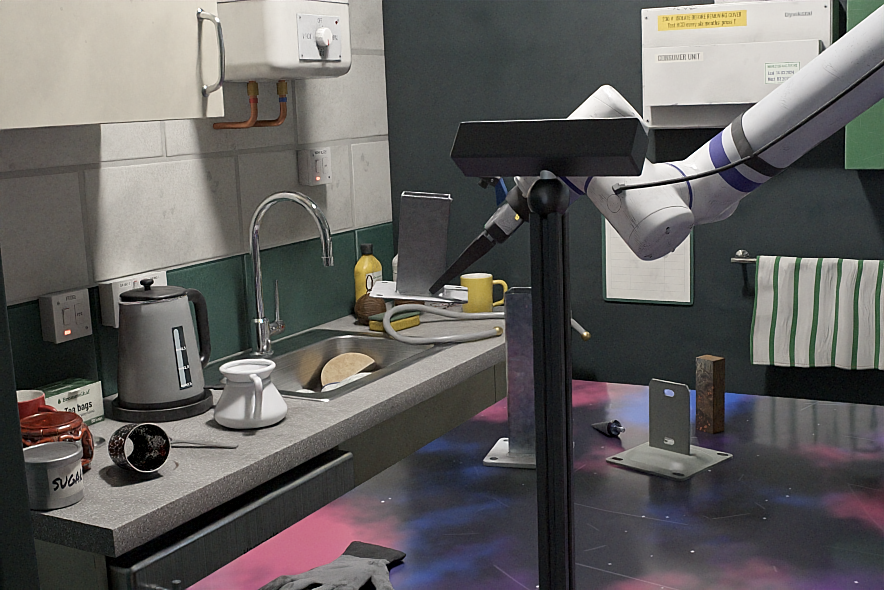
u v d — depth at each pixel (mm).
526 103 2742
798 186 2457
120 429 1644
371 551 1431
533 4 2687
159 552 1518
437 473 1759
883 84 1408
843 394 2488
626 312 2710
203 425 1893
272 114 2518
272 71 2147
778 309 2457
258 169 2485
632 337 2714
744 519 1514
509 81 2754
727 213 1684
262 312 2388
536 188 697
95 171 2059
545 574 744
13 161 1892
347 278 2820
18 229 1910
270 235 2535
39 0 1551
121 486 1597
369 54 2860
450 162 2874
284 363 2400
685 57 2402
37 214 1945
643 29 2477
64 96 1602
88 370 2069
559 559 737
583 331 2685
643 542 1453
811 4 2293
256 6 2125
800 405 2046
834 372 2489
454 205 2891
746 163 1550
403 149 2936
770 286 2458
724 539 1450
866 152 2250
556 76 2691
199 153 2311
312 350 2490
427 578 1371
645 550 1427
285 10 2132
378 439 2075
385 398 2021
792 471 1695
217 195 2366
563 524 732
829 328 2414
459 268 1663
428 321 2709
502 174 719
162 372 1921
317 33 2213
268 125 2388
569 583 751
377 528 1540
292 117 2584
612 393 2185
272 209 2537
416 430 2199
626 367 2735
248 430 1853
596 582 1339
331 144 2731
